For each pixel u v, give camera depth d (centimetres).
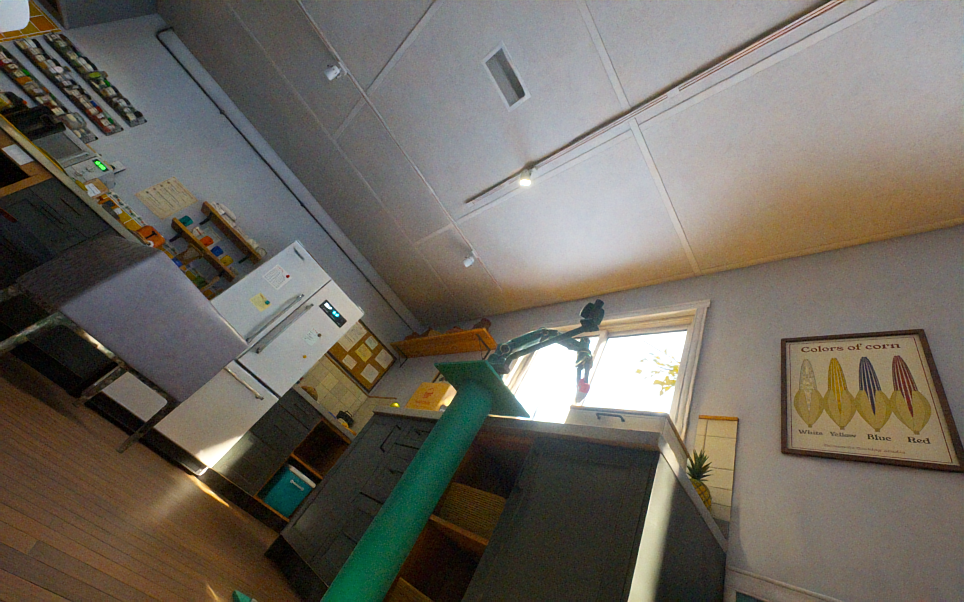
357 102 299.5
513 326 354.7
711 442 161.3
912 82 150.7
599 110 215.1
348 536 152.1
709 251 238.1
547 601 93.4
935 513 108.7
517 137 251.3
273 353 302.4
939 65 144.6
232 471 282.8
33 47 283.9
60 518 78.0
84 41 308.5
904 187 172.7
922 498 112.5
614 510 101.1
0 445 90.9
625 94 203.3
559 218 277.7
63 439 132.1
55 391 206.4
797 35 157.7
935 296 154.3
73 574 63.2
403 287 456.0
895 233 185.2
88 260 174.9
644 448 109.1
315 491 204.9
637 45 186.6
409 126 289.8
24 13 29.3
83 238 244.0
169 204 330.7
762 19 159.6
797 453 139.2
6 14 28.5
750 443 152.6
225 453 281.4
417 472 122.5
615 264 280.2
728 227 222.7
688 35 174.7
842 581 109.1
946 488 111.2
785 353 172.2
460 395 142.5
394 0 231.3
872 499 118.7
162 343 177.8
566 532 104.2
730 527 134.9
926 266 166.1
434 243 369.9
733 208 214.5
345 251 438.2
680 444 137.8
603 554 94.2
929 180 167.1
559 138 237.6
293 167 402.8
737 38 167.3
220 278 348.9
